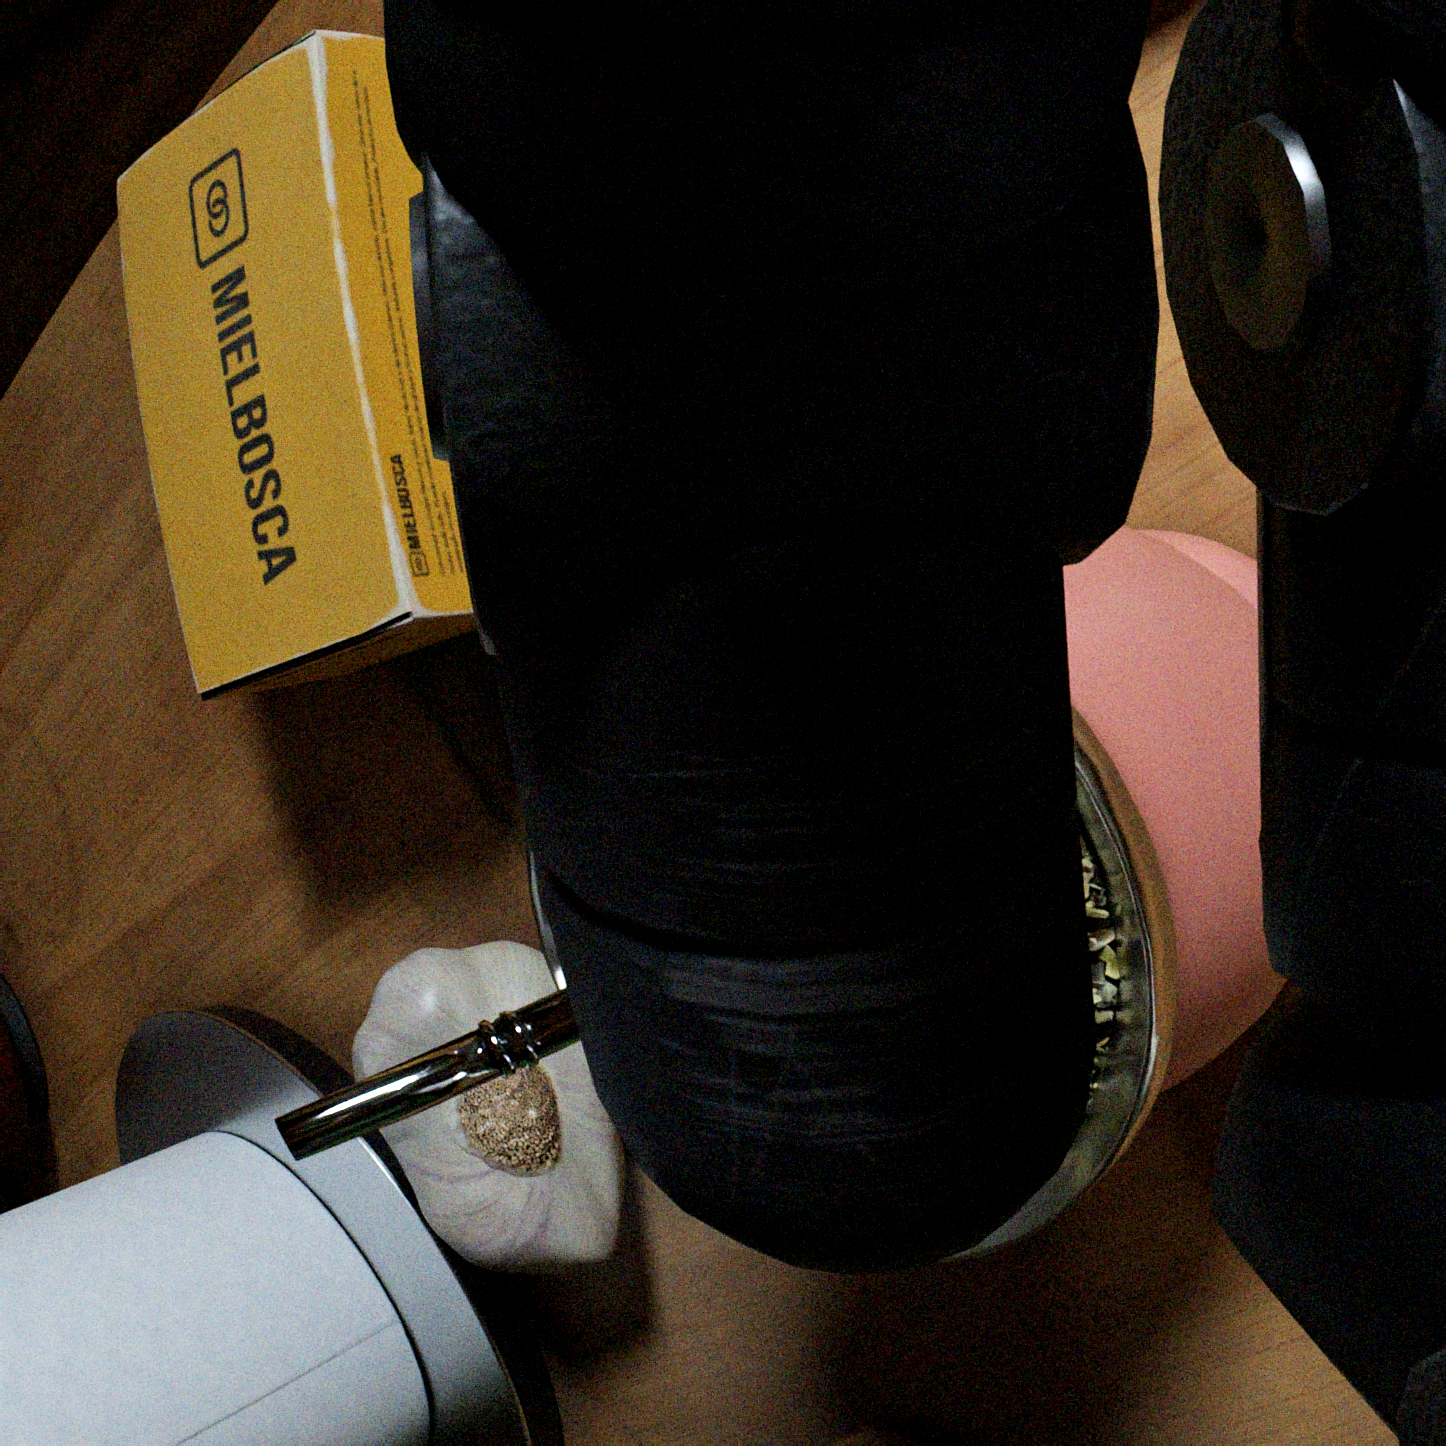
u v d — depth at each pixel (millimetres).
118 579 347
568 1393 317
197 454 264
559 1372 317
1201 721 194
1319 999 54
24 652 364
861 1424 295
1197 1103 274
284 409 257
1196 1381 276
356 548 253
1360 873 51
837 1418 296
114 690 350
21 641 364
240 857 336
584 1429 316
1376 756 50
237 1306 265
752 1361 301
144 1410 221
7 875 374
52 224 1597
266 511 259
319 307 255
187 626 266
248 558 260
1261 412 50
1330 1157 55
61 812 361
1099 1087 165
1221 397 53
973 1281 286
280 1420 256
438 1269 302
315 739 326
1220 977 190
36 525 359
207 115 263
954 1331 288
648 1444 311
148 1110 332
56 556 357
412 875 319
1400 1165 53
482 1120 263
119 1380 221
